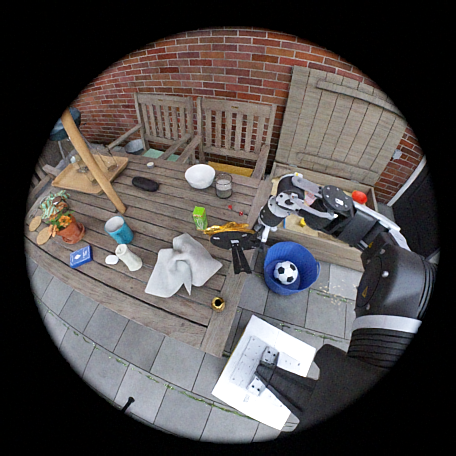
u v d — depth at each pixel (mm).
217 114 1235
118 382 1004
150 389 999
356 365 138
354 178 1631
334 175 1829
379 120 1210
